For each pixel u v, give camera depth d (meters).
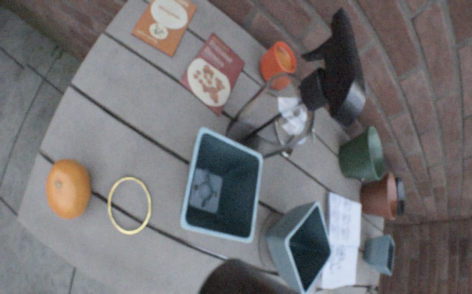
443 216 0.664
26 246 0.457
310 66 0.400
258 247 0.289
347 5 0.255
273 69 0.323
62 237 0.152
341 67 0.127
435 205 0.622
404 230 0.977
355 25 0.275
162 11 0.275
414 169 0.502
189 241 0.238
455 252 0.570
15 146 0.495
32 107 0.574
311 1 0.280
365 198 0.466
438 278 0.620
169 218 0.231
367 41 0.286
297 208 0.279
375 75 0.333
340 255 0.387
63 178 0.134
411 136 0.402
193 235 0.242
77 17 0.475
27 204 0.131
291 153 0.353
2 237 0.376
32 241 0.483
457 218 0.612
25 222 0.125
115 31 0.232
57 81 0.669
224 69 0.316
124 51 0.236
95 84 0.207
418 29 0.209
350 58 0.122
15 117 0.506
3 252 0.363
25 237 0.463
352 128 0.501
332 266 0.361
